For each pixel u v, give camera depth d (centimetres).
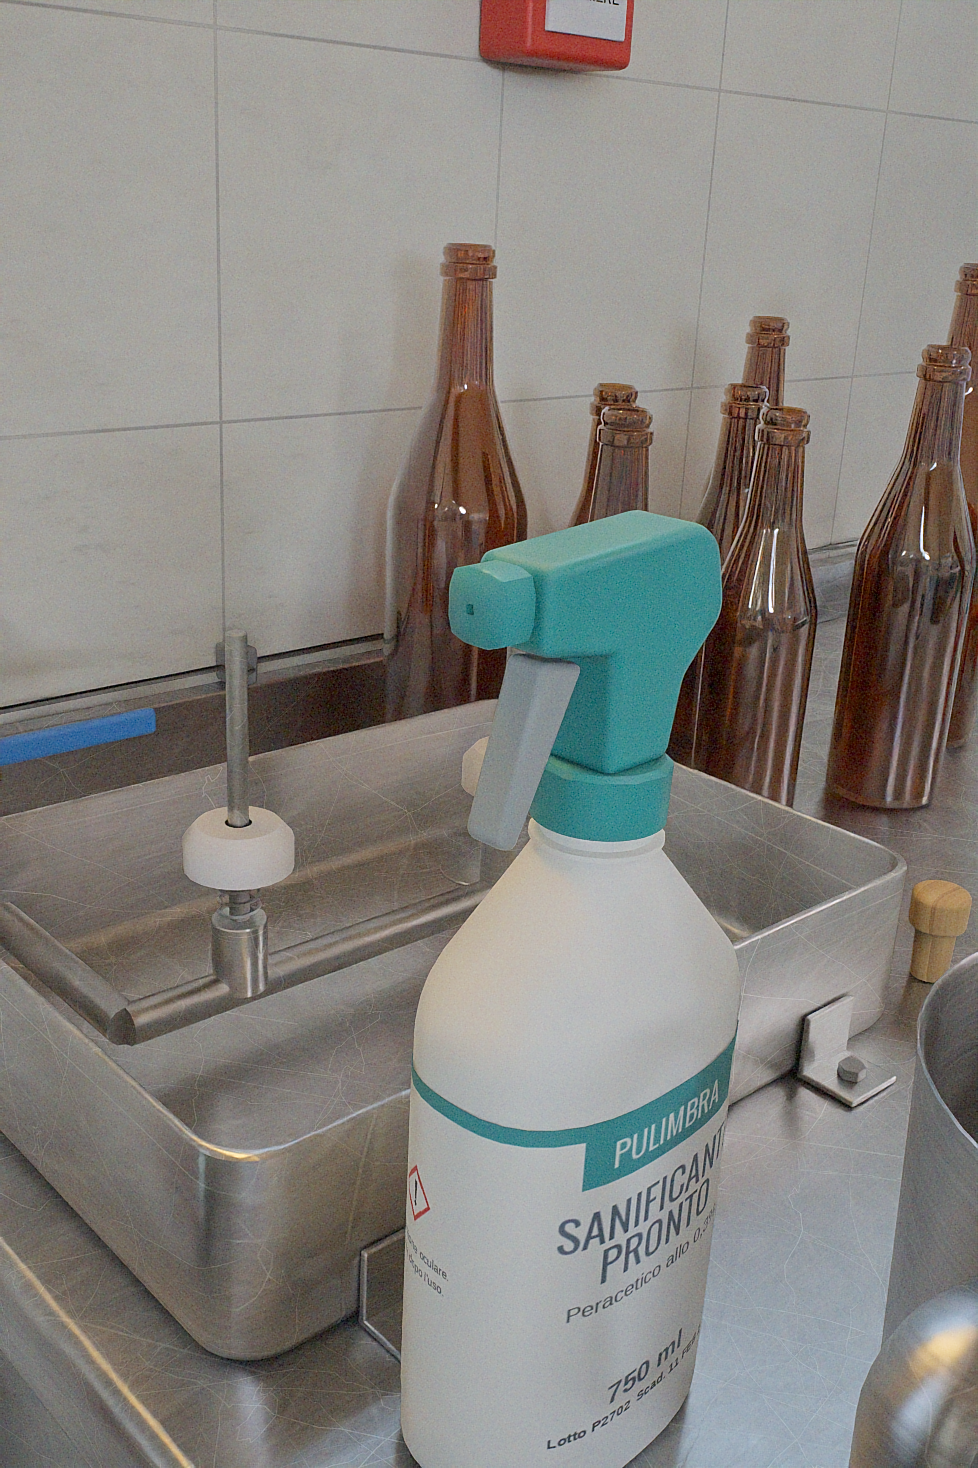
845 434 122.4
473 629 31.1
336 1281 44.2
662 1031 35.5
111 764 81.8
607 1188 35.8
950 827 84.4
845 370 119.8
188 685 86.1
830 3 105.9
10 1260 47.5
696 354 107.2
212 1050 58.1
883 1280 48.4
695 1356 43.0
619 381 102.7
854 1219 51.3
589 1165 35.2
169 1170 42.7
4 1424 72.0
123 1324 44.9
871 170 114.5
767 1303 47.2
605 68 88.3
